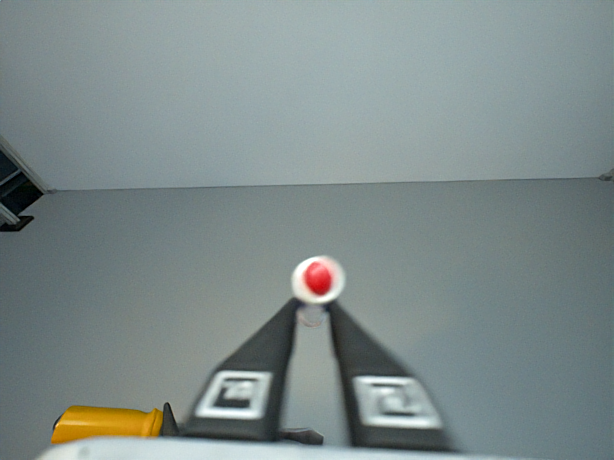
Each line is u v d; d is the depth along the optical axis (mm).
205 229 689
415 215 695
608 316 471
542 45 547
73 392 417
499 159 747
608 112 646
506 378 406
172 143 726
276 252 619
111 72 598
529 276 541
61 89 626
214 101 641
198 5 509
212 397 64
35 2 509
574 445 345
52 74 603
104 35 547
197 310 515
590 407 375
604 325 460
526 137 697
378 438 53
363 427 57
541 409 375
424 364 426
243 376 71
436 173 785
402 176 795
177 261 611
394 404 61
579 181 776
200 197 797
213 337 473
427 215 693
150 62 582
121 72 597
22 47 565
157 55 572
